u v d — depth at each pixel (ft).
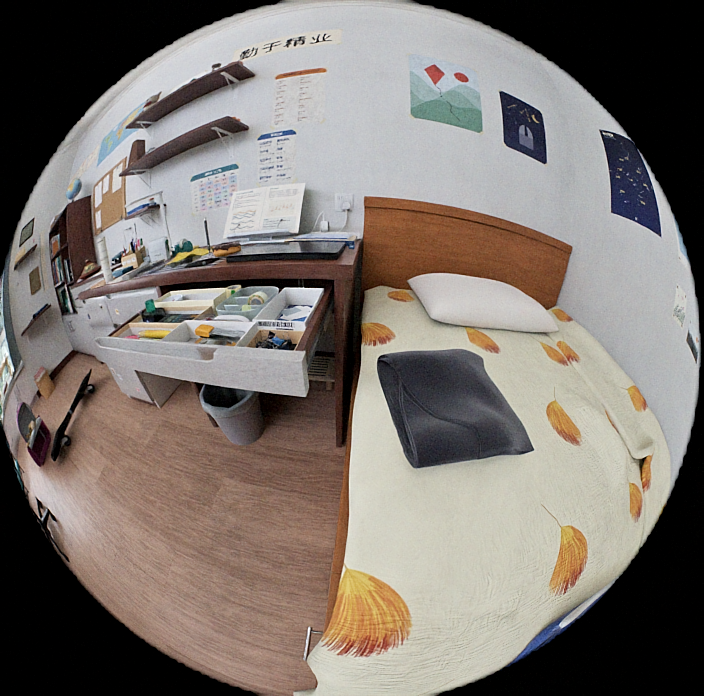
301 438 3.163
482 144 2.178
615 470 0.637
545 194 2.355
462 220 2.828
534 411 1.292
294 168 2.752
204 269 1.745
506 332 2.289
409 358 1.509
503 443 0.949
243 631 0.850
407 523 0.786
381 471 1.026
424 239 3.079
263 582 1.471
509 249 2.931
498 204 2.701
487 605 0.388
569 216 2.413
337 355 2.159
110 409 3.024
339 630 0.409
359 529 0.797
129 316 2.124
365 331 2.279
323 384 4.158
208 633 0.634
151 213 3.051
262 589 1.395
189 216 3.167
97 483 1.699
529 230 2.650
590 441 0.946
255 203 2.813
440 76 1.512
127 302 2.006
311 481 2.608
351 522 0.832
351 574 0.620
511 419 1.117
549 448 1.012
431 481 0.953
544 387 1.491
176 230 3.308
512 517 0.729
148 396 3.044
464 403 1.256
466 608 0.407
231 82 1.596
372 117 2.207
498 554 0.592
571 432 1.072
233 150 2.527
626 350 1.565
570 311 2.914
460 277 2.644
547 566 0.425
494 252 3.010
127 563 0.946
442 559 0.636
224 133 2.218
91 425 2.543
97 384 3.513
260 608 1.184
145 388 2.974
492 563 0.563
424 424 1.148
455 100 1.784
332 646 0.335
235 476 2.546
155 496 2.000
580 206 2.077
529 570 0.457
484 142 2.147
